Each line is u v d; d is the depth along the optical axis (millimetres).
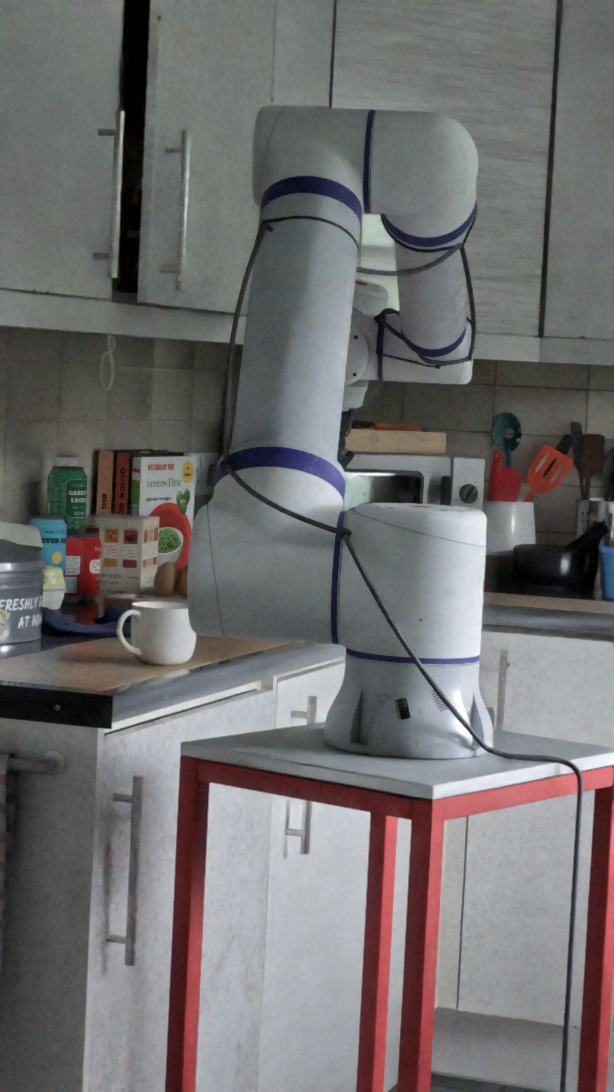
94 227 3486
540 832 4389
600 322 4588
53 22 3314
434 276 3293
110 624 3621
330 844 3813
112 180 3469
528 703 4384
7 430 3973
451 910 4455
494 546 4858
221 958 3391
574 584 4726
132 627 3244
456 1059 4520
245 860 3455
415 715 2729
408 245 3188
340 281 2970
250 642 3571
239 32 3917
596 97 4568
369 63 4425
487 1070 4500
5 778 2911
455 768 2675
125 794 2990
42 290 3341
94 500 4316
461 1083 4489
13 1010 2994
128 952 2994
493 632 4399
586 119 4577
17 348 3986
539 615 4347
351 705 2765
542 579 4699
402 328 3519
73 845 2953
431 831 2557
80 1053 2965
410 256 3253
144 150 3559
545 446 4858
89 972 2959
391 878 3087
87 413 4261
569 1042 4443
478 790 2623
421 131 3040
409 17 4451
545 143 4598
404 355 3587
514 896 4412
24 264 3283
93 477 4308
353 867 3934
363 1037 3099
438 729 2729
